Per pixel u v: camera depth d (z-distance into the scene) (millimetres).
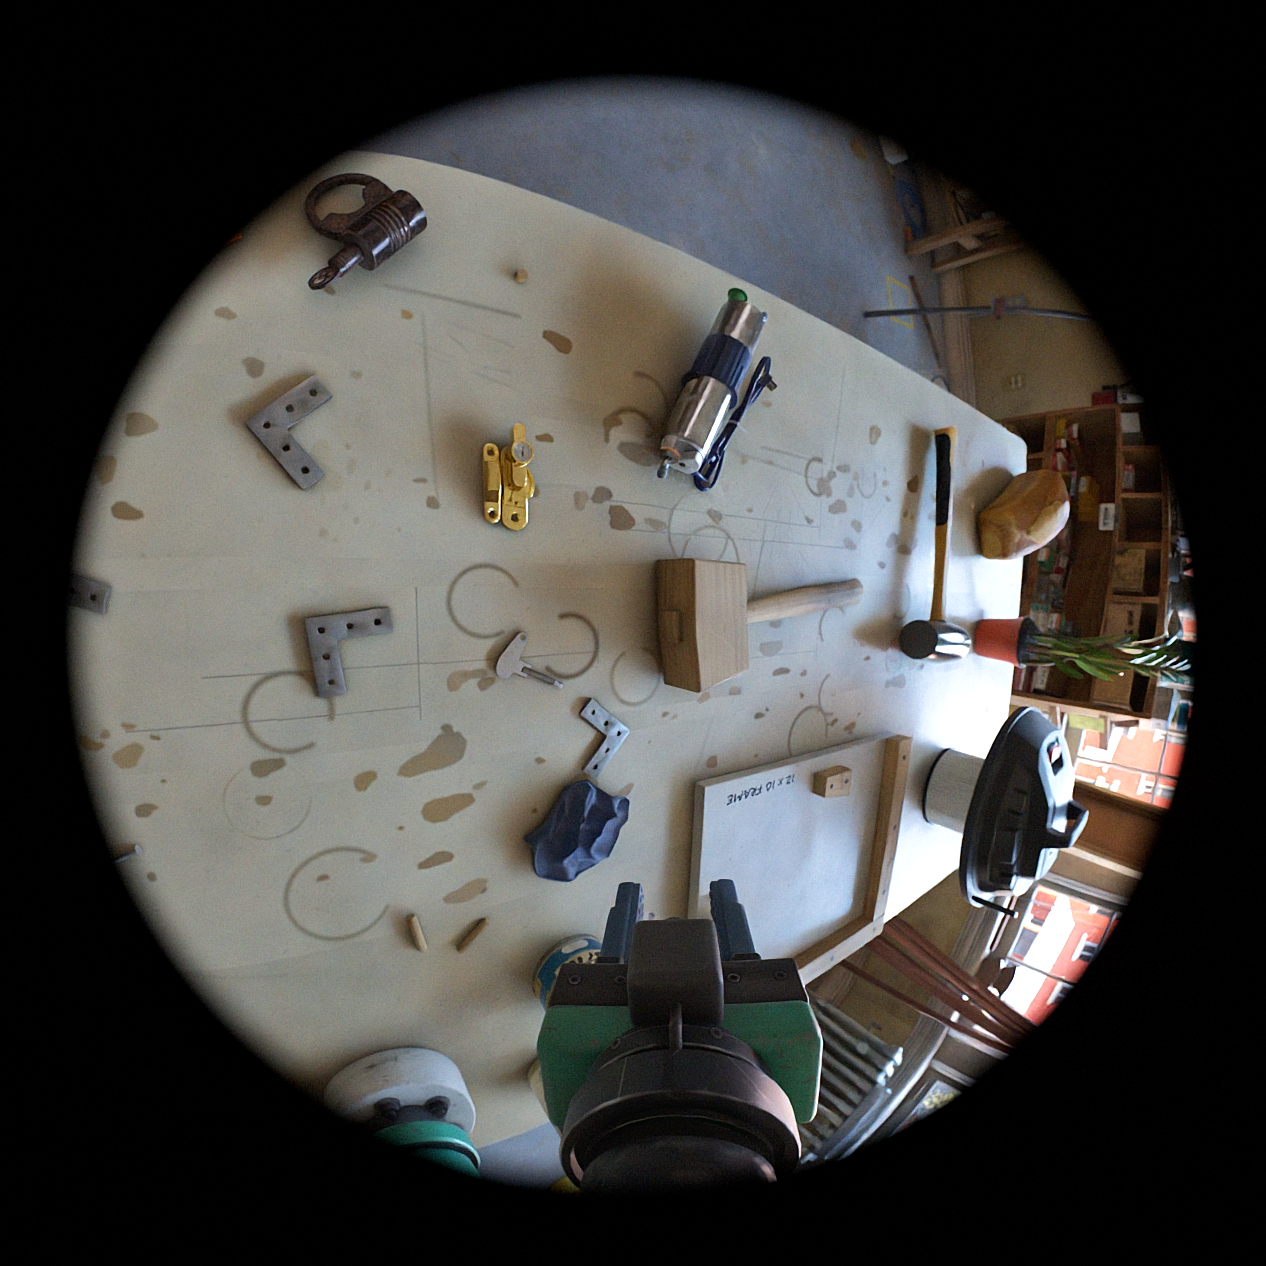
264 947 340
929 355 2340
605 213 1319
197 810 312
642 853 535
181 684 302
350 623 360
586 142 1254
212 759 316
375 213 301
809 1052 114
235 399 300
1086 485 1695
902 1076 1847
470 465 395
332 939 369
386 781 385
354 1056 382
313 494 336
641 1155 82
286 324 310
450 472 387
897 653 779
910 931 2146
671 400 493
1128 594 1464
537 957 477
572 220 414
